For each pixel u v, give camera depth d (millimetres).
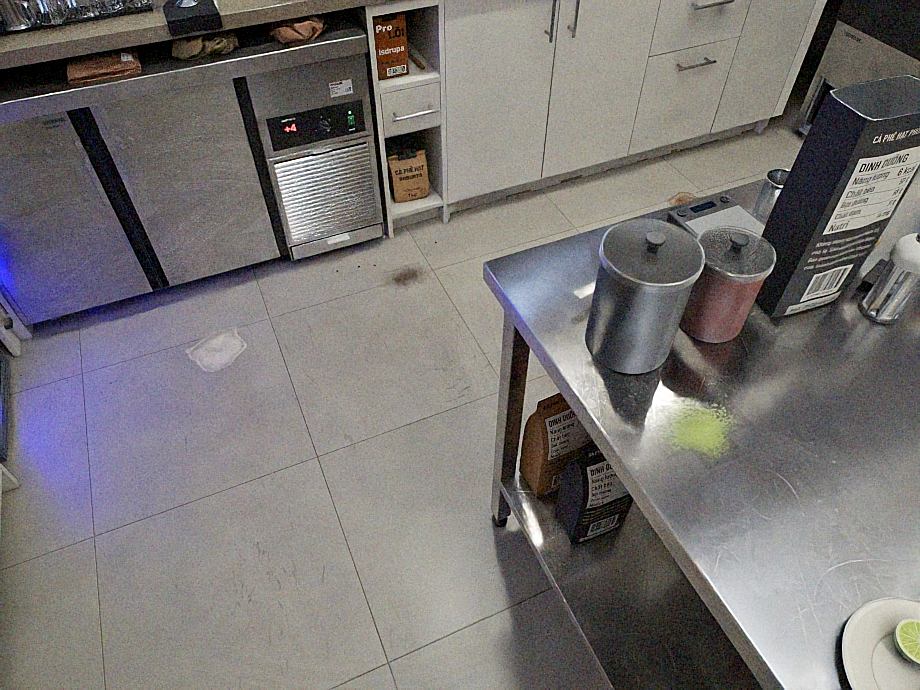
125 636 1546
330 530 1721
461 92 2200
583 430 1377
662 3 2279
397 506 1766
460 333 2186
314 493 1794
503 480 1540
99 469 1847
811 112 2861
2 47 1603
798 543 766
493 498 1648
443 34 2033
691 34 2423
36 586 1627
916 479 821
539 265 1091
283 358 2119
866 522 783
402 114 2167
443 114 2230
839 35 2611
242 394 2021
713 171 2805
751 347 968
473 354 2124
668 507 797
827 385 920
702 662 1277
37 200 1848
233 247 2215
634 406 898
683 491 811
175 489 1804
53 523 1739
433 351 2134
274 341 2167
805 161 862
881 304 983
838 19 2574
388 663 1505
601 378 931
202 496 1790
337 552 1681
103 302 2159
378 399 2006
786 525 781
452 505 1767
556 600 1597
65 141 1771
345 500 1779
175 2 1753
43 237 1928
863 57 2548
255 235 2218
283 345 2155
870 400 902
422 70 2151
